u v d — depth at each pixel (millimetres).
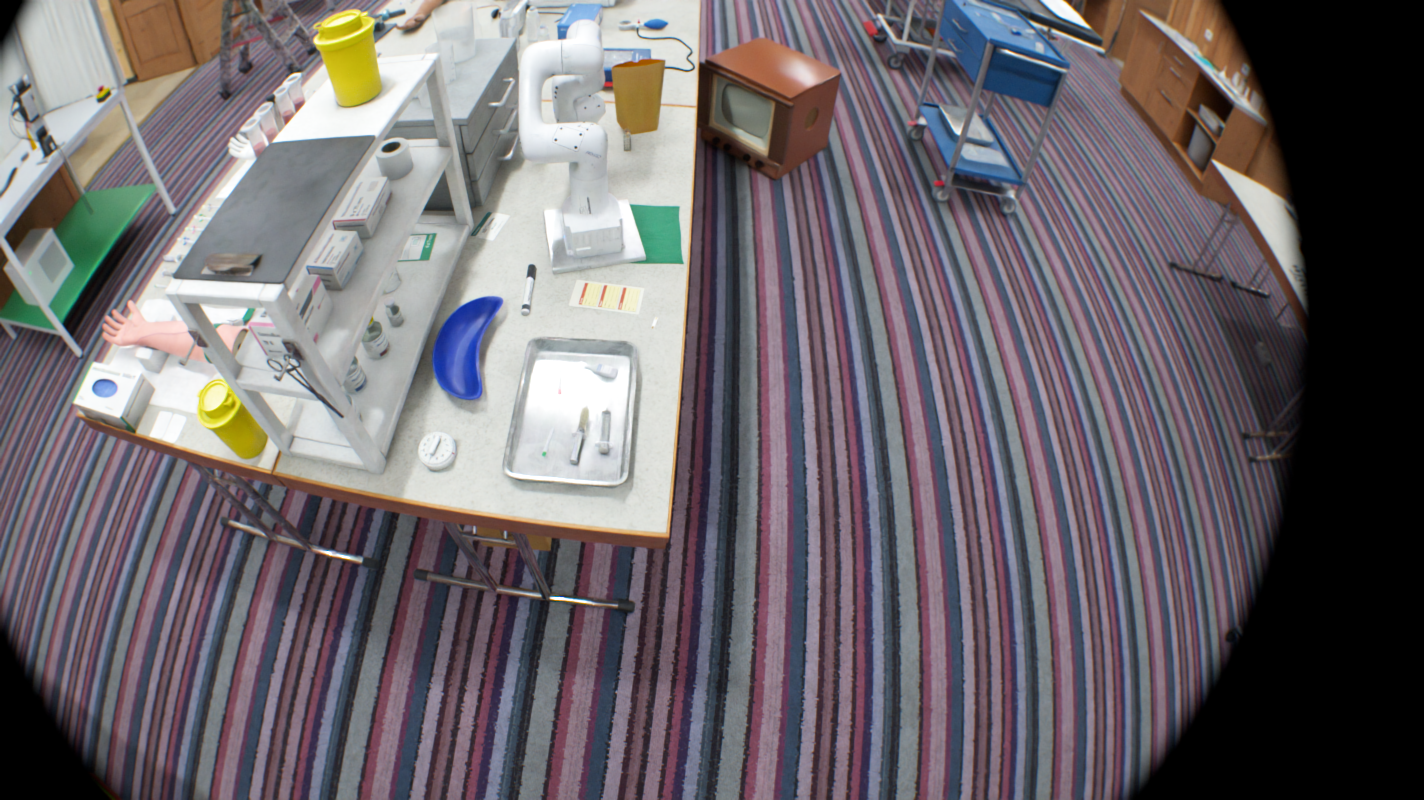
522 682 1466
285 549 1679
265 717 1322
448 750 1329
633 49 1919
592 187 1270
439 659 1497
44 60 1961
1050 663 1359
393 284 1306
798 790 1243
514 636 1550
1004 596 1530
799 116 2563
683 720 1396
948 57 3843
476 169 1404
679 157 1624
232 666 1408
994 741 1239
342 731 1332
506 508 1016
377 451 1026
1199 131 2916
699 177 2773
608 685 1464
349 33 890
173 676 1345
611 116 1762
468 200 1401
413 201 1136
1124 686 1235
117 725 1172
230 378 870
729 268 2404
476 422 1122
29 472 1743
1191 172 3085
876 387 2042
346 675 1443
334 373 883
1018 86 2117
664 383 1172
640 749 1347
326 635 1515
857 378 2068
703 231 2540
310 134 940
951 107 2812
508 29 1953
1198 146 2977
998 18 2182
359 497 1043
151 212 2858
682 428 1965
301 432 1069
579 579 1659
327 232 1091
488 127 1450
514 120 1664
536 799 1251
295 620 1534
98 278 2524
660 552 1708
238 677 1389
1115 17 4280
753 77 2517
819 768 1277
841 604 1578
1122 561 1525
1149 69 3392
